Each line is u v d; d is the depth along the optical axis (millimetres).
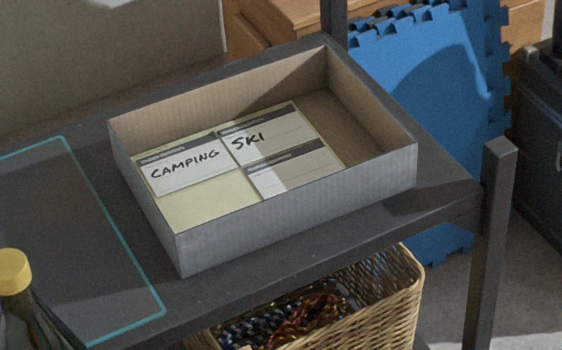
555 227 2233
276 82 1332
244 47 2156
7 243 1200
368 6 1926
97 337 1093
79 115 2696
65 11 2530
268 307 1626
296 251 1171
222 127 1325
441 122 2066
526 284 2205
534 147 2193
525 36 2198
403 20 1909
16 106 2627
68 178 1275
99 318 1112
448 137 2093
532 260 2253
